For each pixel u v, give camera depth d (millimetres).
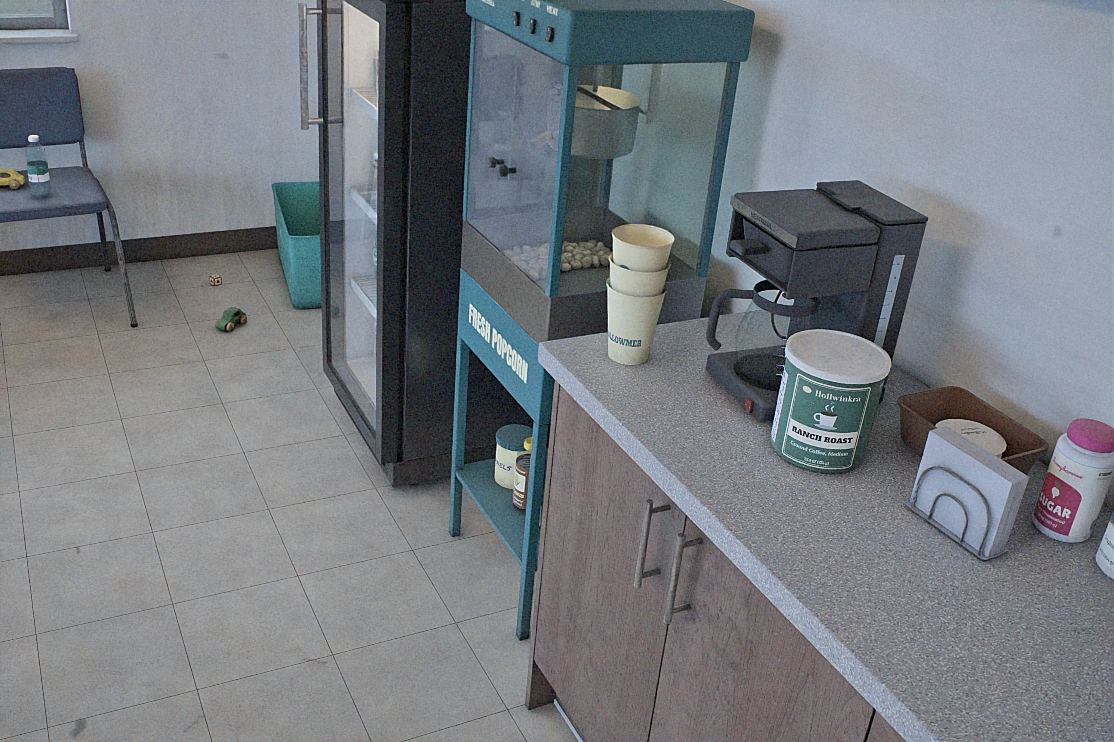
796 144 2188
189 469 3109
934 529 1554
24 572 2658
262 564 2766
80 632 2493
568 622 2139
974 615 1389
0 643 2439
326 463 3197
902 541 1521
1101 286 1612
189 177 4296
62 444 3165
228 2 4065
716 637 1653
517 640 2599
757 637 1554
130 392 3457
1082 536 1543
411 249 2750
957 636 1350
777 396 1786
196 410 3395
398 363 2887
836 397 1597
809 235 1629
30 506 2892
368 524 2953
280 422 3375
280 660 2473
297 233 4546
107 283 4153
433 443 3058
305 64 2941
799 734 1495
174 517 2906
